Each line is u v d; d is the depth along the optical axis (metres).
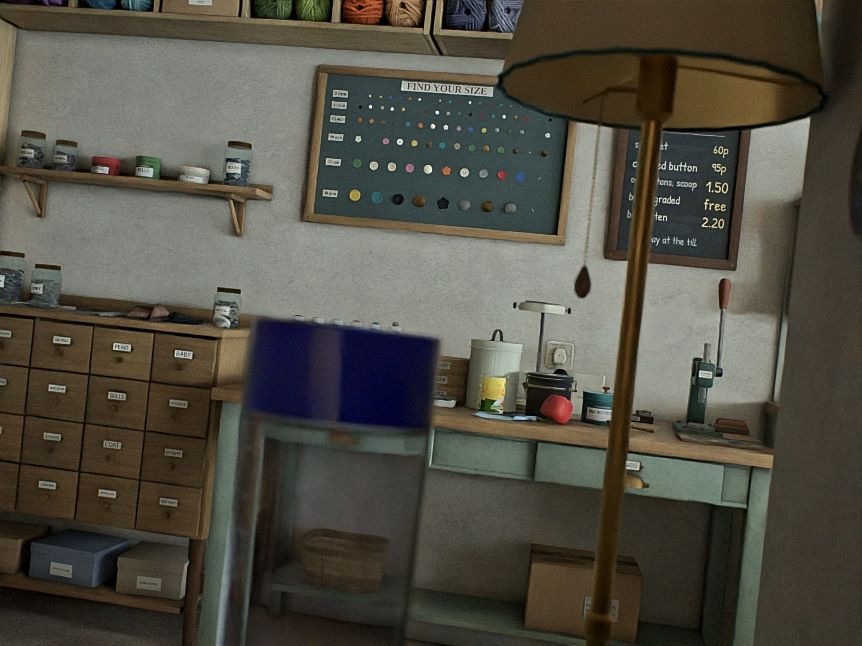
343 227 3.180
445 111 3.120
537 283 3.082
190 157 3.262
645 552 3.028
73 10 3.077
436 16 2.897
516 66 1.003
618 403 1.069
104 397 2.849
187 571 2.842
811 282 1.050
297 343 0.575
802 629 0.936
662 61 1.053
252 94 3.230
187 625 2.840
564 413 2.575
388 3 2.944
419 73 3.120
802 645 0.930
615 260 3.045
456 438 2.536
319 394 0.570
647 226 1.065
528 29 1.007
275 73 3.218
